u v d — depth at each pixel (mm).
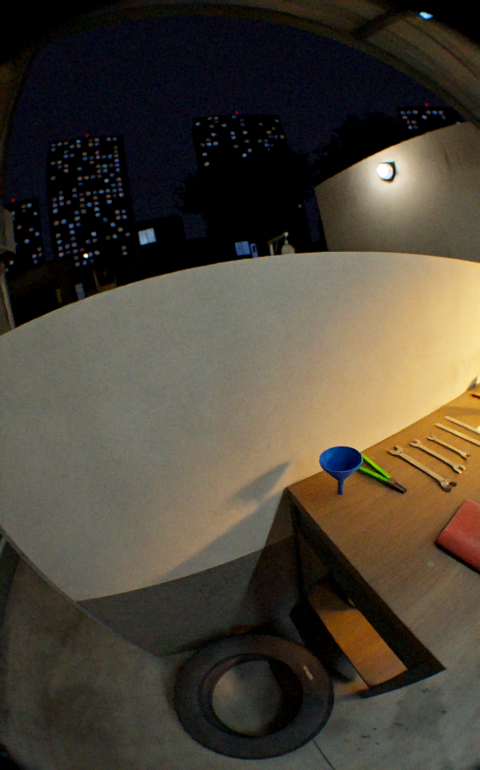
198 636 771
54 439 400
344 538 442
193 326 431
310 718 388
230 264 415
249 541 648
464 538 333
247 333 468
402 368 641
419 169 1428
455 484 463
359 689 525
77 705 430
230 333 458
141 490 494
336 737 347
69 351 368
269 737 341
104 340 385
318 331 516
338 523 479
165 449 485
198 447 508
